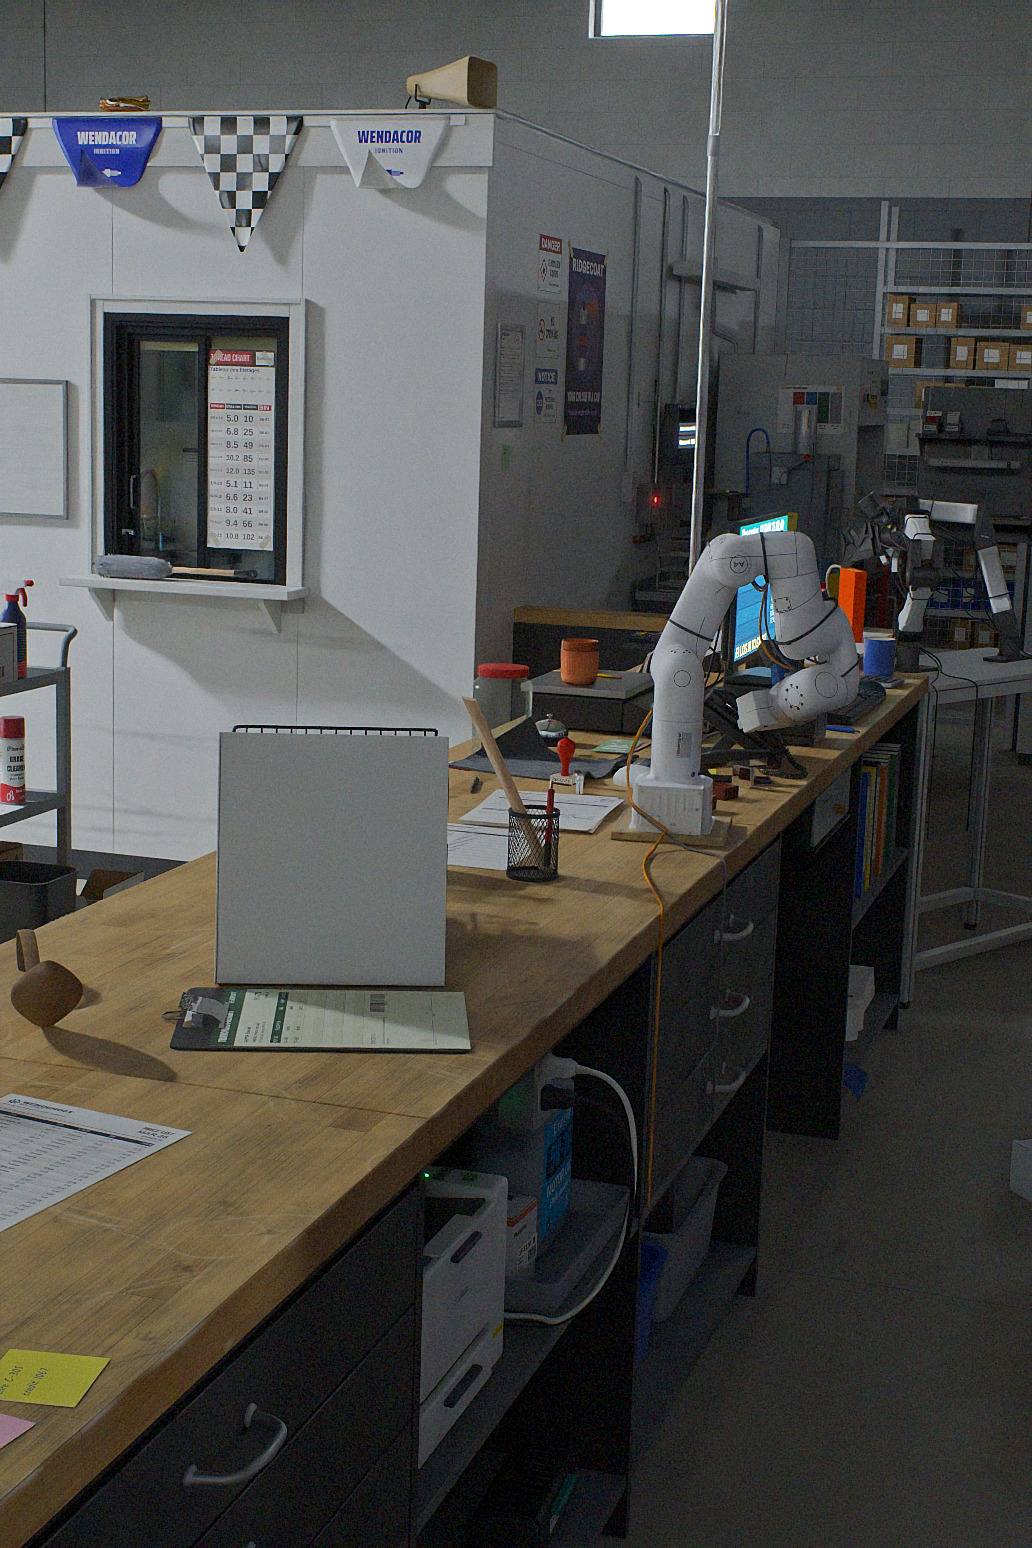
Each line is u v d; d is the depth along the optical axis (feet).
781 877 15.694
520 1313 8.846
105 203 21.902
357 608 21.758
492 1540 9.428
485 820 11.387
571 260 23.376
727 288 30.638
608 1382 10.178
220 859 8.197
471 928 9.225
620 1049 9.883
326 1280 6.257
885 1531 10.436
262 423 21.890
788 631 11.077
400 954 8.253
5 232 22.310
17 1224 5.877
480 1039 7.668
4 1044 7.437
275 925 8.216
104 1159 6.376
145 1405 5.039
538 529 23.099
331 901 8.231
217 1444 5.615
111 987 8.166
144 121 21.534
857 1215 14.447
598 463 25.095
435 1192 8.178
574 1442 10.287
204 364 21.962
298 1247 5.857
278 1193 6.161
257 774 8.204
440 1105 6.955
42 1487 4.597
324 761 8.222
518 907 9.622
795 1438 11.336
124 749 22.864
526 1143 9.290
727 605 11.493
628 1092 9.905
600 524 25.401
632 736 14.449
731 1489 10.788
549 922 9.371
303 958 8.226
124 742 22.850
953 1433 11.447
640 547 27.258
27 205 22.181
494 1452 10.418
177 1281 5.541
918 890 19.188
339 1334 6.396
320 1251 6.015
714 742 14.312
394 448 21.353
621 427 25.912
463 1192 8.142
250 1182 6.238
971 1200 14.784
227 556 30.061
